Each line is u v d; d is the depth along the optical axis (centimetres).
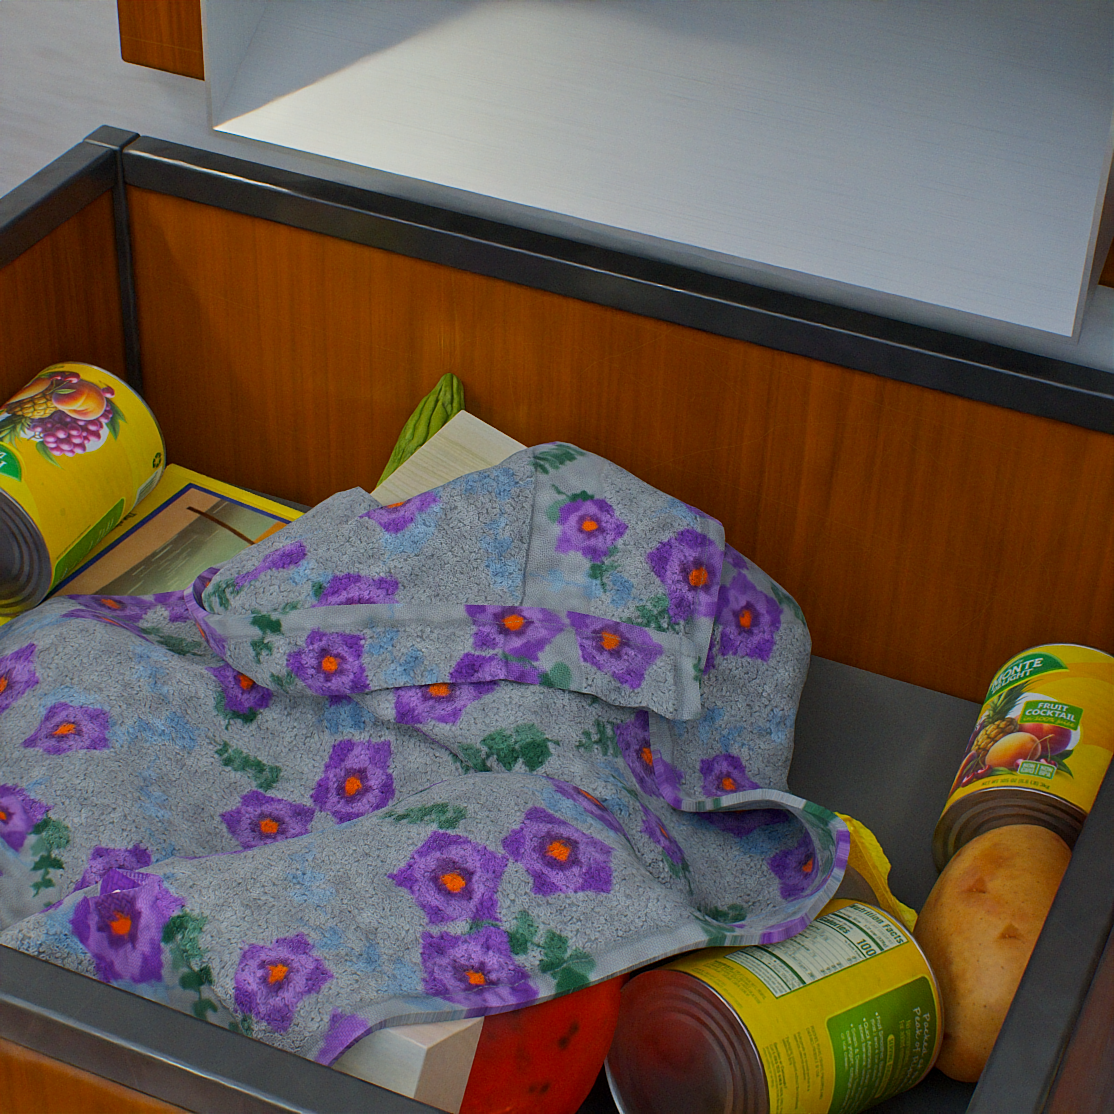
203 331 120.7
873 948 87.9
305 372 119.4
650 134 104.6
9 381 113.9
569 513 101.7
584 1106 91.3
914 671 113.5
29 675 100.5
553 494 102.1
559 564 100.7
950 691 113.2
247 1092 69.1
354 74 109.0
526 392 114.3
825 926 88.3
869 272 100.2
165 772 96.9
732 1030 82.6
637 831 94.3
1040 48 101.6
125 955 80.4
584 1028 83.8
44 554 106.2
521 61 107.2
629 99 105.3
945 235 99.9
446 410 113.3
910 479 107.9
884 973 87.4
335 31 109.9
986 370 102.9
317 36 110.1
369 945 79.6
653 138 104.5
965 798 97.0
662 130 104.5
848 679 112.7
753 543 113.4
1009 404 103.3
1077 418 102.3
